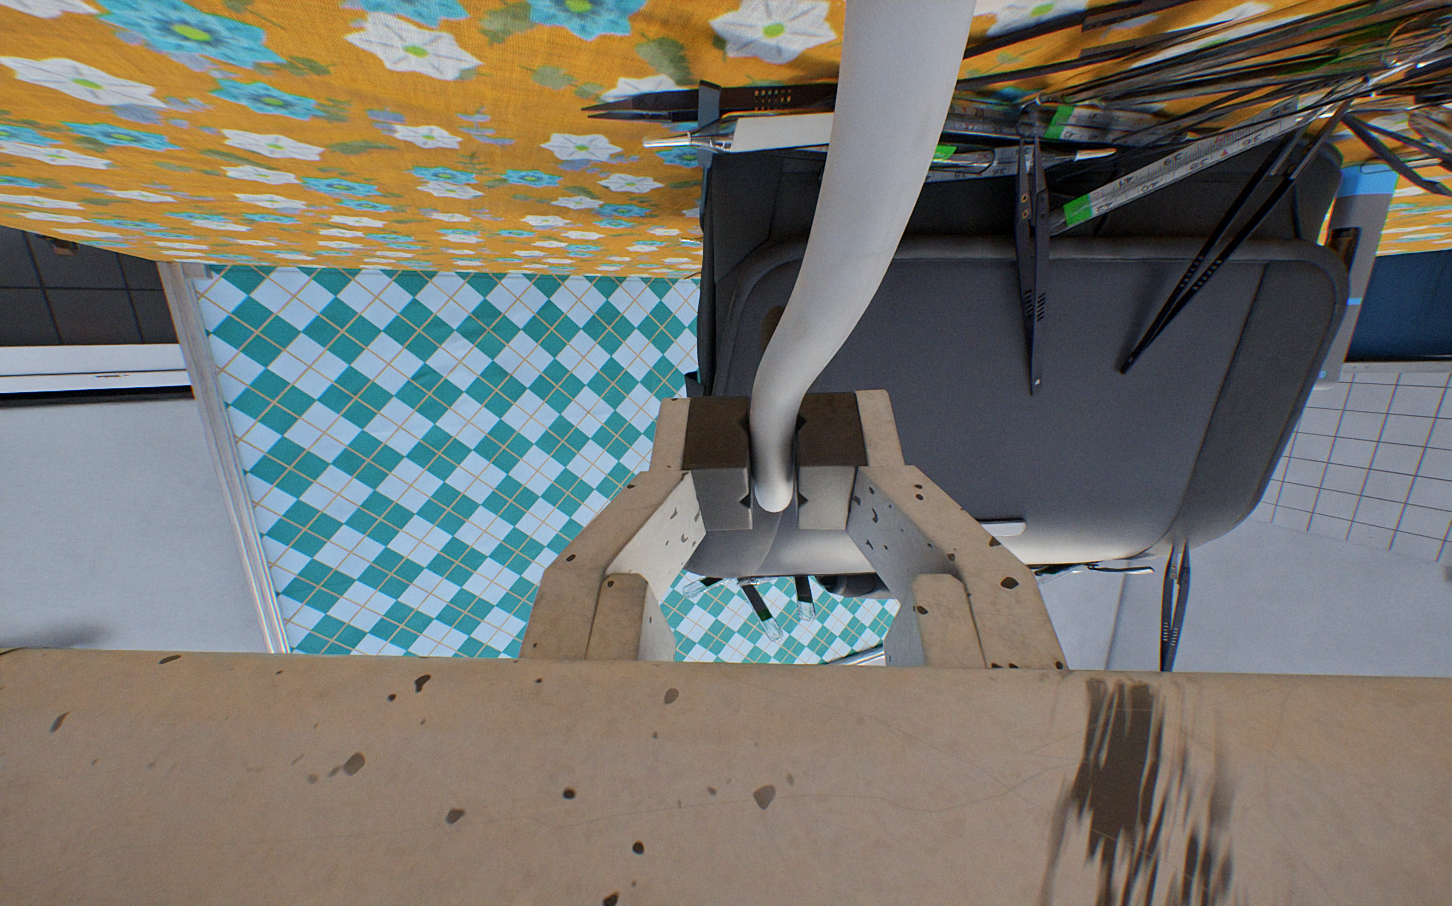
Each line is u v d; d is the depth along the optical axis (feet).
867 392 0.259
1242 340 0.865
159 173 0.900
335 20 0.479
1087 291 0.805
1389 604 8.765
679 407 0.264
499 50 0.533
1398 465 8.482
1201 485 1.017
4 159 0.820
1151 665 12.221
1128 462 0.979
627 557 0.216
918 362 0.847
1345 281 0.826
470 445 2.486
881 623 4.033
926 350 0.837
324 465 2.256
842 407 0.253
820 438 0.242
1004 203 0.801
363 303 2.183
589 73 0.583
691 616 3.258
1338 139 0.834
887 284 0.781
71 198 1.044
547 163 0.883
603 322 2.618
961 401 0.891
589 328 2.596
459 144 0.790
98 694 0.166
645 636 0.192
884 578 0.253
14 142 0.752
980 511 1.017
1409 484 8.402
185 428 2.733
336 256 1.821
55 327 4.074
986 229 0.809
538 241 1.602
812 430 0.245
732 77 0.598
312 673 0.165
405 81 0.594
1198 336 0.859
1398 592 8.660
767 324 0.515
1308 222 0.843
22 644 2.654
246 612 3.035
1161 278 0.801
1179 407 0.926
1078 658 12.452
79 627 2.733
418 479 2.424
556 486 2.708
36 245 3.933
